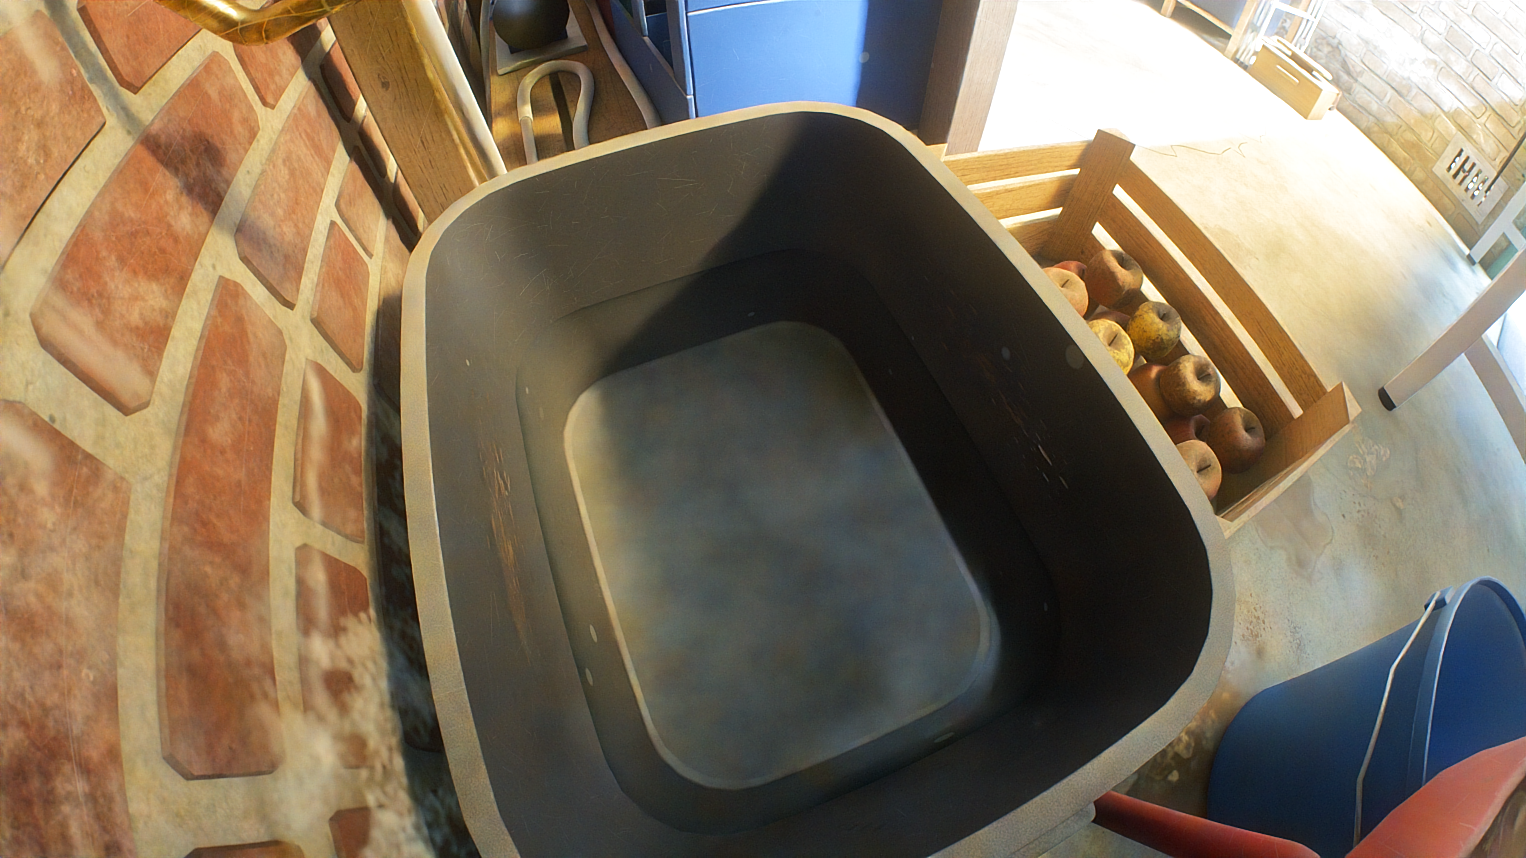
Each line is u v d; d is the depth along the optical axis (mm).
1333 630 383
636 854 207
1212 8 1185
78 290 94
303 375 242
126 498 104
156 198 136
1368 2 816
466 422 296
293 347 238
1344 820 160
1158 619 221
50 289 81
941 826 172
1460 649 189
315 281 275
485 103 930
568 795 214
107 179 108
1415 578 387
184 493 133
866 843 185
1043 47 1050
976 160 483
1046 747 200
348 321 304
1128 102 930
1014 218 708
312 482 222
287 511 197
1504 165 309
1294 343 360
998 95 900
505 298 395
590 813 220
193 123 159
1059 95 918
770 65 484
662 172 383
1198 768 342
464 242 342
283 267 235
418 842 174
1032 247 637
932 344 399
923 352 414
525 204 361
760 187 425
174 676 100
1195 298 467
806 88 520
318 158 293
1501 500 406
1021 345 306
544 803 192
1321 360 576
